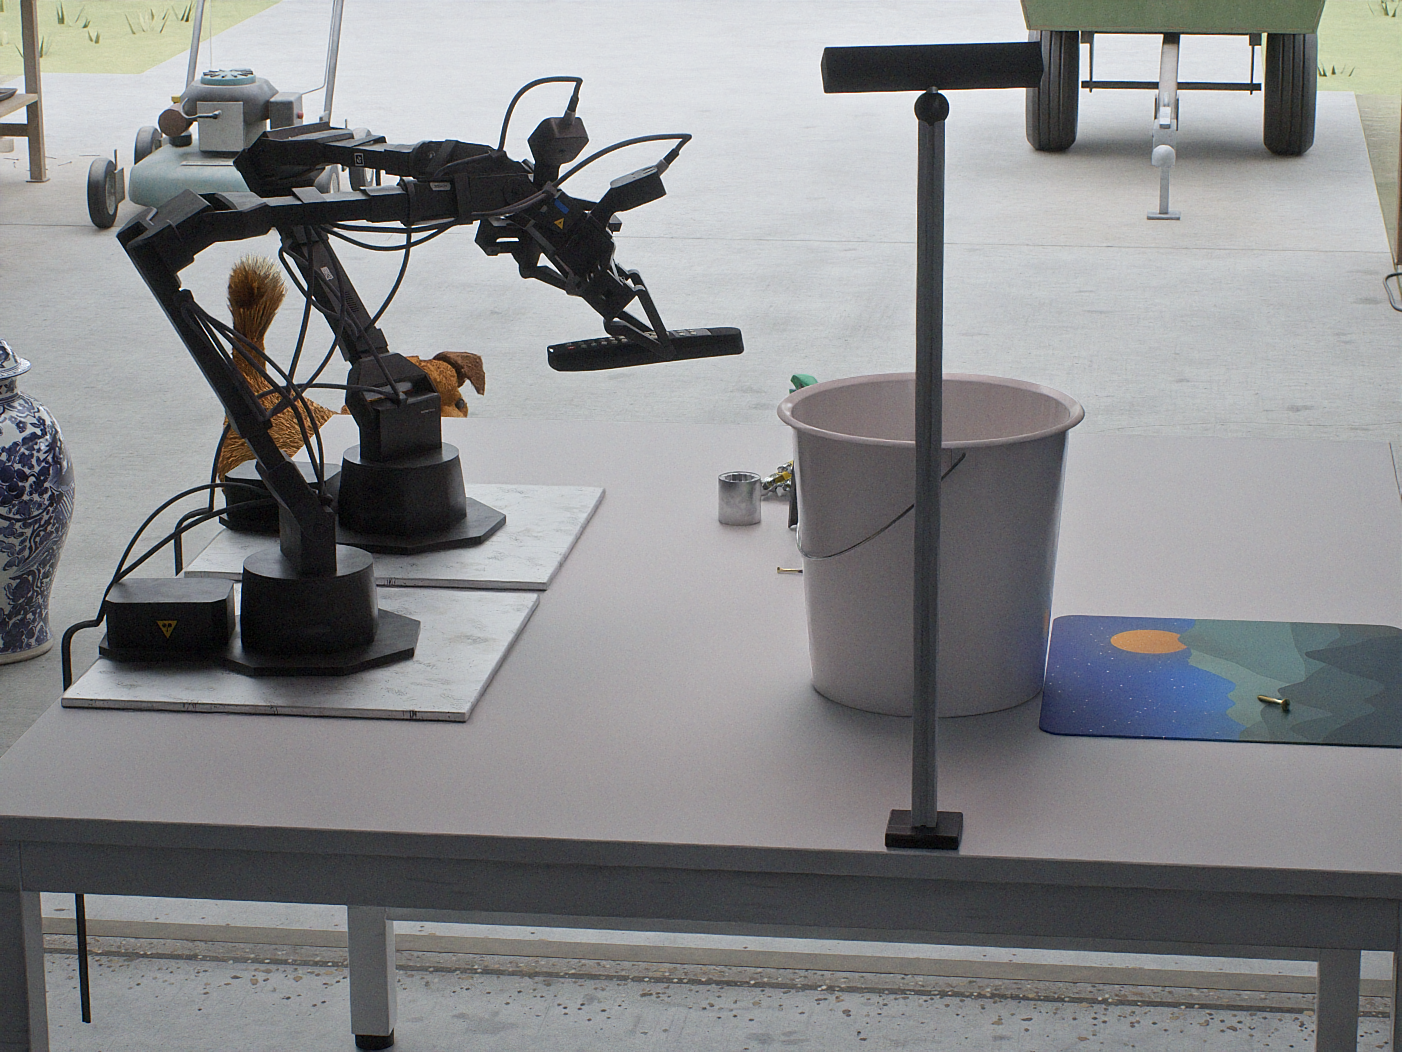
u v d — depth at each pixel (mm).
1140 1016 4634
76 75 12615
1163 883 2912
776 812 3028
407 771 3133
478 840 2981
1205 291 8972
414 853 2992
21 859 3052
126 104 11977
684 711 3286
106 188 9847
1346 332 8511
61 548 6122
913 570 3214
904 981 4750
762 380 8074
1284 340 8432
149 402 7910
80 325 8675
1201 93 12056
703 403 7868
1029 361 8239
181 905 5028
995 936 4395
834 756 3164
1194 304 8825
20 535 6005
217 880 3033
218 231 3278
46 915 4995
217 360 3339
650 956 4835
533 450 4213
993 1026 4607
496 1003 4688
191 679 3356
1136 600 3614
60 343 8486
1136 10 10336
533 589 3660
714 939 4895
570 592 3653
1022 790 3076
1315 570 3712
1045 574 3277
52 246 9627
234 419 3361
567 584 3681
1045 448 3221
